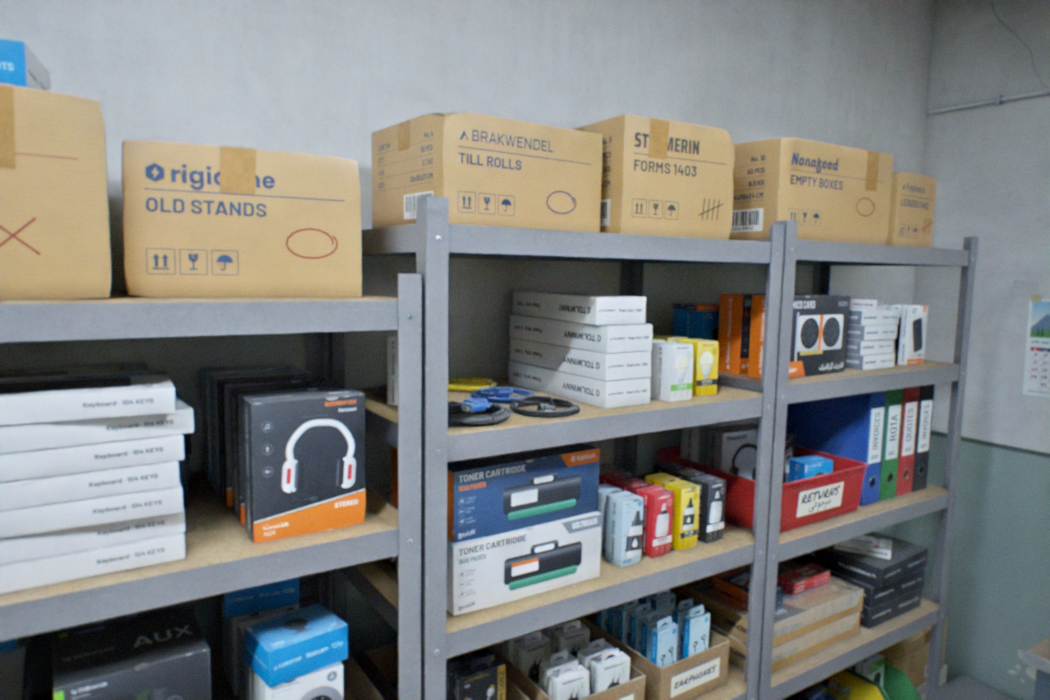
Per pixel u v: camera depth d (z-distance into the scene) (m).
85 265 0.922
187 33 1.333
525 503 1.321
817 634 1.871
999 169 2.532
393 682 1.639
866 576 2.024
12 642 1.106
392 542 1.121
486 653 1.453
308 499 1.087
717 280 2.188
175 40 1.323
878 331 1.926
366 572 1.427
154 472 0.958
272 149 1.437
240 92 1.393
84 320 0.864
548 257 1.821
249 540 1.062
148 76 1.305
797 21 2.269
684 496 1.556
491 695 1.405
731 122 2.151
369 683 1.356
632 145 1.412
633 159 1.416
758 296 1.717
